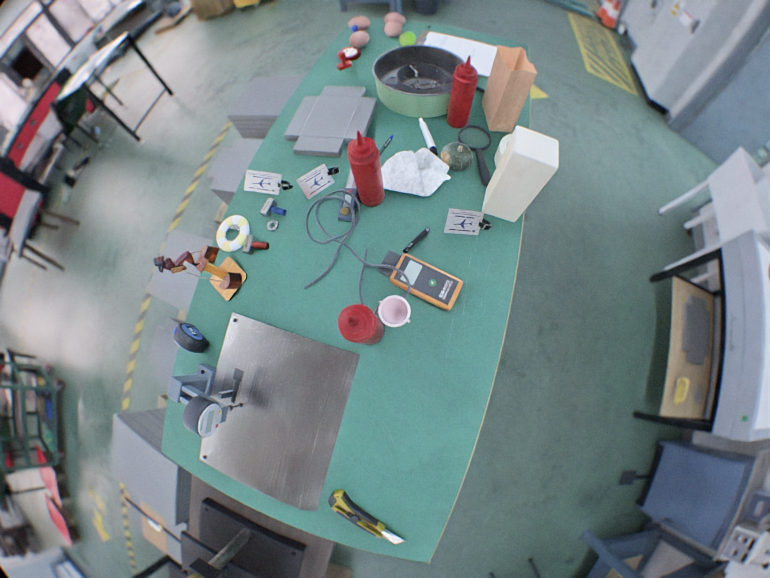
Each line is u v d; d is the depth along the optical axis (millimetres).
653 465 1044
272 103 1098
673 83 1309
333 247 584
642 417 1091
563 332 1313
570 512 1076
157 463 751
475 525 1105
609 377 1242
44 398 1153
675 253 1377
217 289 569
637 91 1754
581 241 1419
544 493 1122
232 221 596
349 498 464
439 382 516
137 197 1648
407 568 1052
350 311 373
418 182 571
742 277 621
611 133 1606
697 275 1333
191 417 343
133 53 2579
